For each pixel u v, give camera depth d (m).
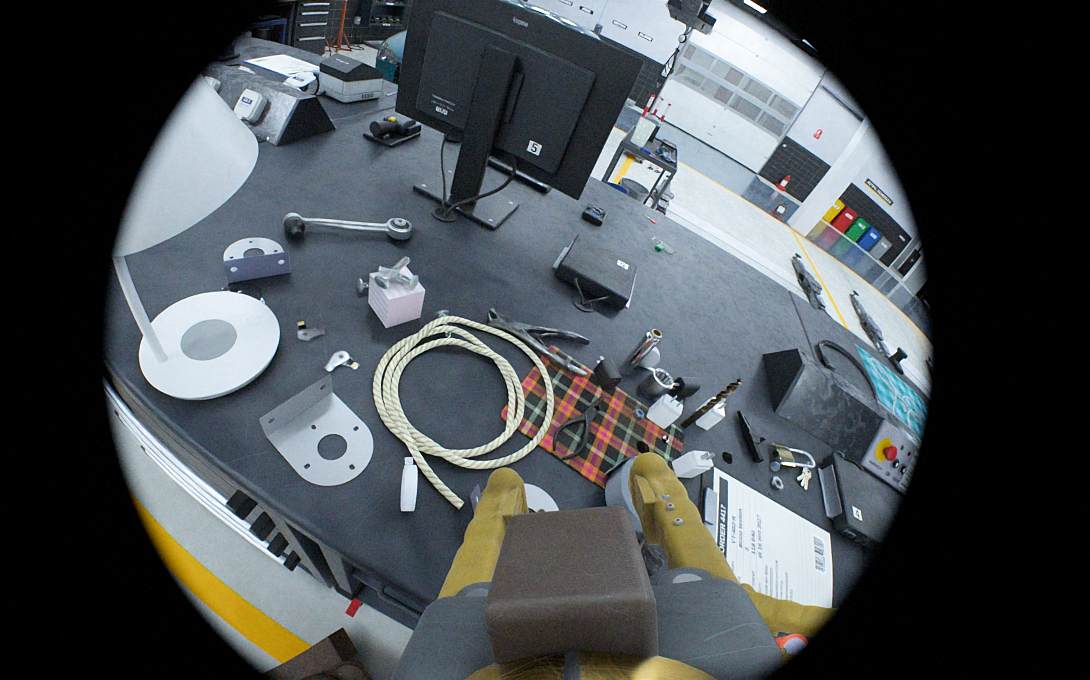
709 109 9.986
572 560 0.072
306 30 3.974
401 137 1.071
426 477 0.456
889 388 1.165
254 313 0.503
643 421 0.641
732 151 10.429
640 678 0.053
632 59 0.660
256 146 0.318
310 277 0.607
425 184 0.920
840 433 0.787
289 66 1.268
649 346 0.649
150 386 0.397
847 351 1.181
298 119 0.863
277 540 0.678
